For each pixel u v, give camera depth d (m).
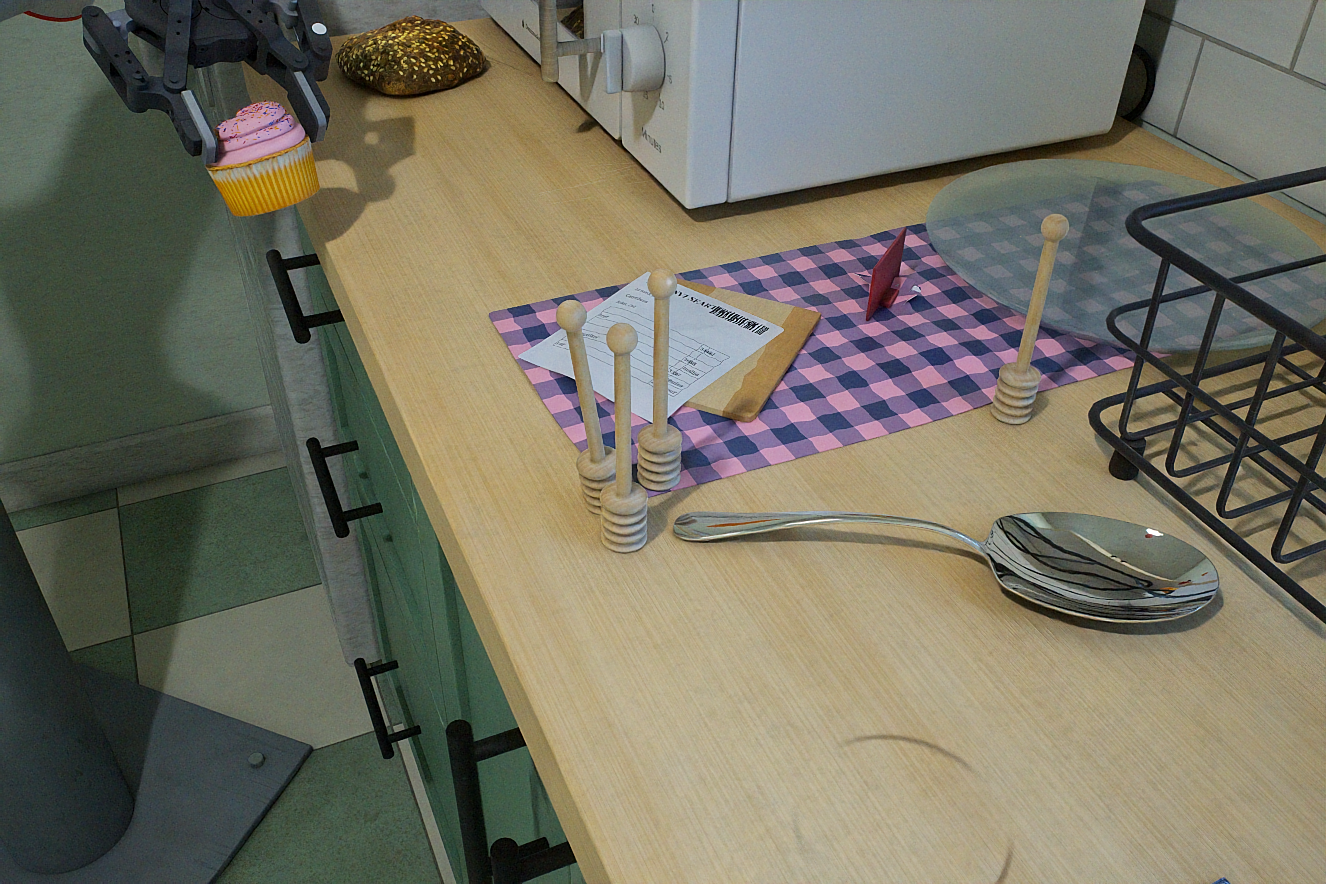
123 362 1.807
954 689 0.440
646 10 0.707
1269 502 0.496
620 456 0.472
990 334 0.639
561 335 0.629
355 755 1.502
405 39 0.899
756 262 0.698
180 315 1.802
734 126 0.703
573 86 0.862
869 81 0.723
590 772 0.407
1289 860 0.383
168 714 1.531
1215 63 0.819
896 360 0.613
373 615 1.424
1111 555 0.494
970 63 0.747
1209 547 0.506
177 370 1.853
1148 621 0.451
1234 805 0.400
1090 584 0.484
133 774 1.455
